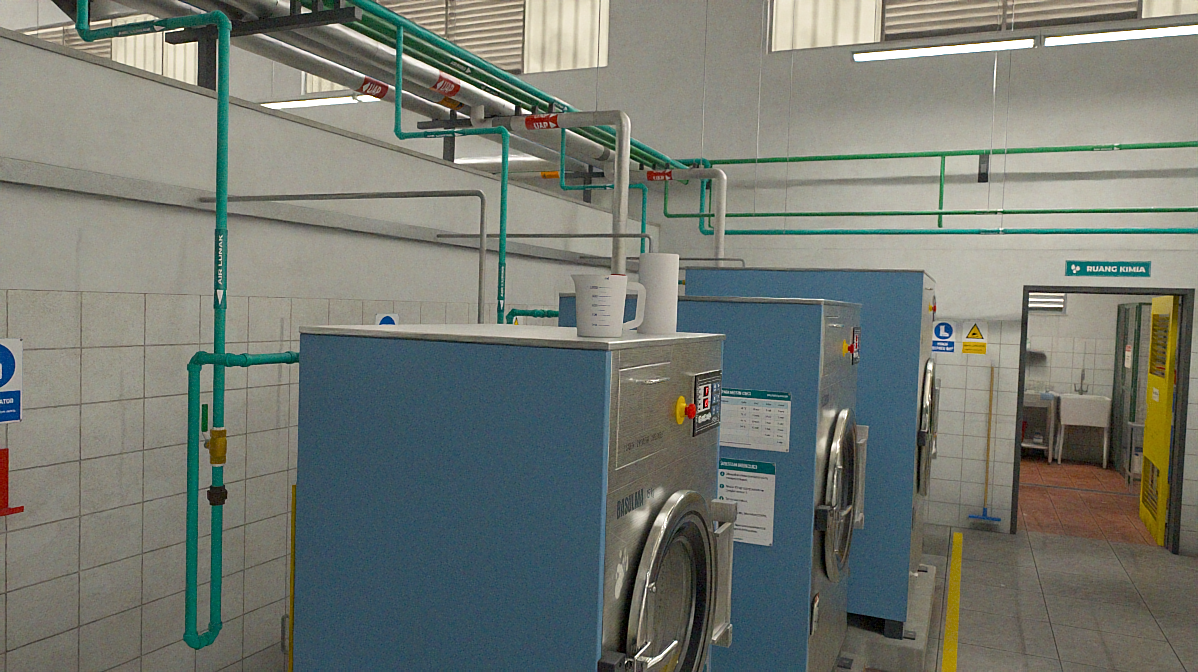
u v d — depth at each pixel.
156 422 3.277
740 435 3.028
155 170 3.221
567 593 1.766
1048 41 5.703
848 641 4.372
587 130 5.548
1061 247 6.950
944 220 7.301
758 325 2.995
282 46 3.952
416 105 4.932
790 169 7.817
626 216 4.491
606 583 1.771
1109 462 10.896
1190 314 6.599
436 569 1.897
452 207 5.052
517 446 1.806
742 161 7.639
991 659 4.502
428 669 1.912
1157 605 5.456
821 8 7.853
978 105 7.172
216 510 2.151
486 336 1.826
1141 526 7.568
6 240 2.739
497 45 9.124
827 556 3.163
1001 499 7.175
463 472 1.862
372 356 1.954
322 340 2.012
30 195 2.801
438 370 1.882
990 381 7.142
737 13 7.980
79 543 3.014
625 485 1.849
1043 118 6.979
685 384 2.200
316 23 3.278
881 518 4.349
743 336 3.017
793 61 7.782
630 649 1.854
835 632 3.629
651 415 1.968
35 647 2.887
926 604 4.886
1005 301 7.126
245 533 3.711
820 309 2.907
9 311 2.757
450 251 5.055
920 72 7.349
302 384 2.040
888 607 4.346
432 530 1.899
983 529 7.237
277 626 3.912
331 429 2.007
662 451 2.058
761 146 7.920
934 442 5.296
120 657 3.183
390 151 4.497
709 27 8.092
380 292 4.477
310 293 4.005
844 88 7.607
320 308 4.071
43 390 2.871
